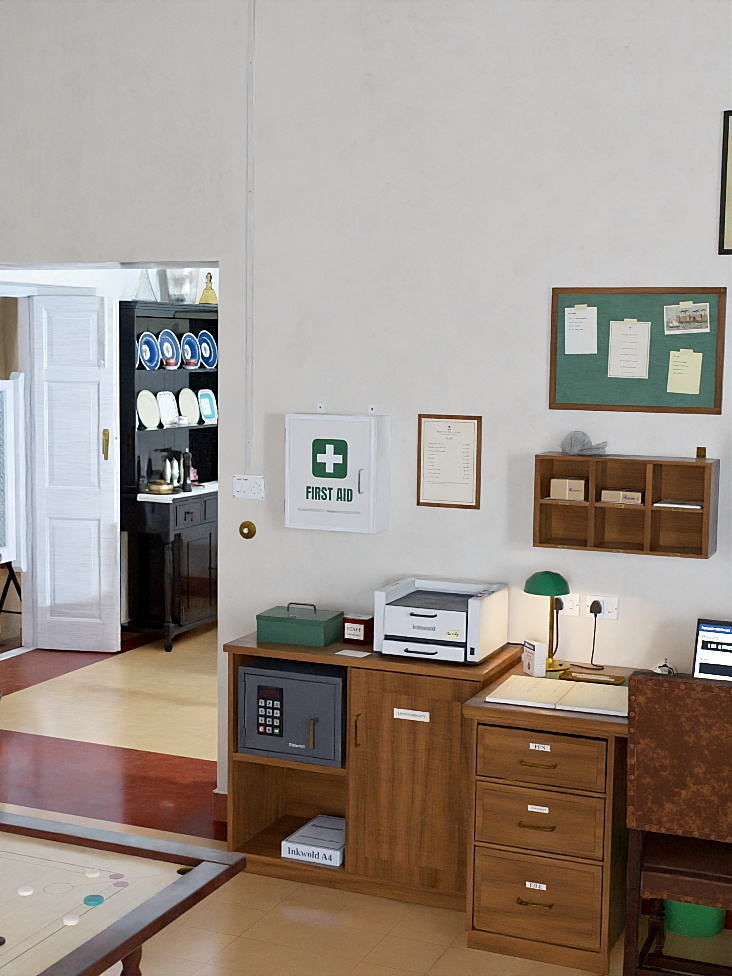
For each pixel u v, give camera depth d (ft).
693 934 13.899
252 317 16.277
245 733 15.158
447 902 14.492
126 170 16.795
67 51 16.969
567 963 13.192
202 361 29.092
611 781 12.791
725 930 14.080
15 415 25.910
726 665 13.588
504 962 13.282
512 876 13.248
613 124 14.435
